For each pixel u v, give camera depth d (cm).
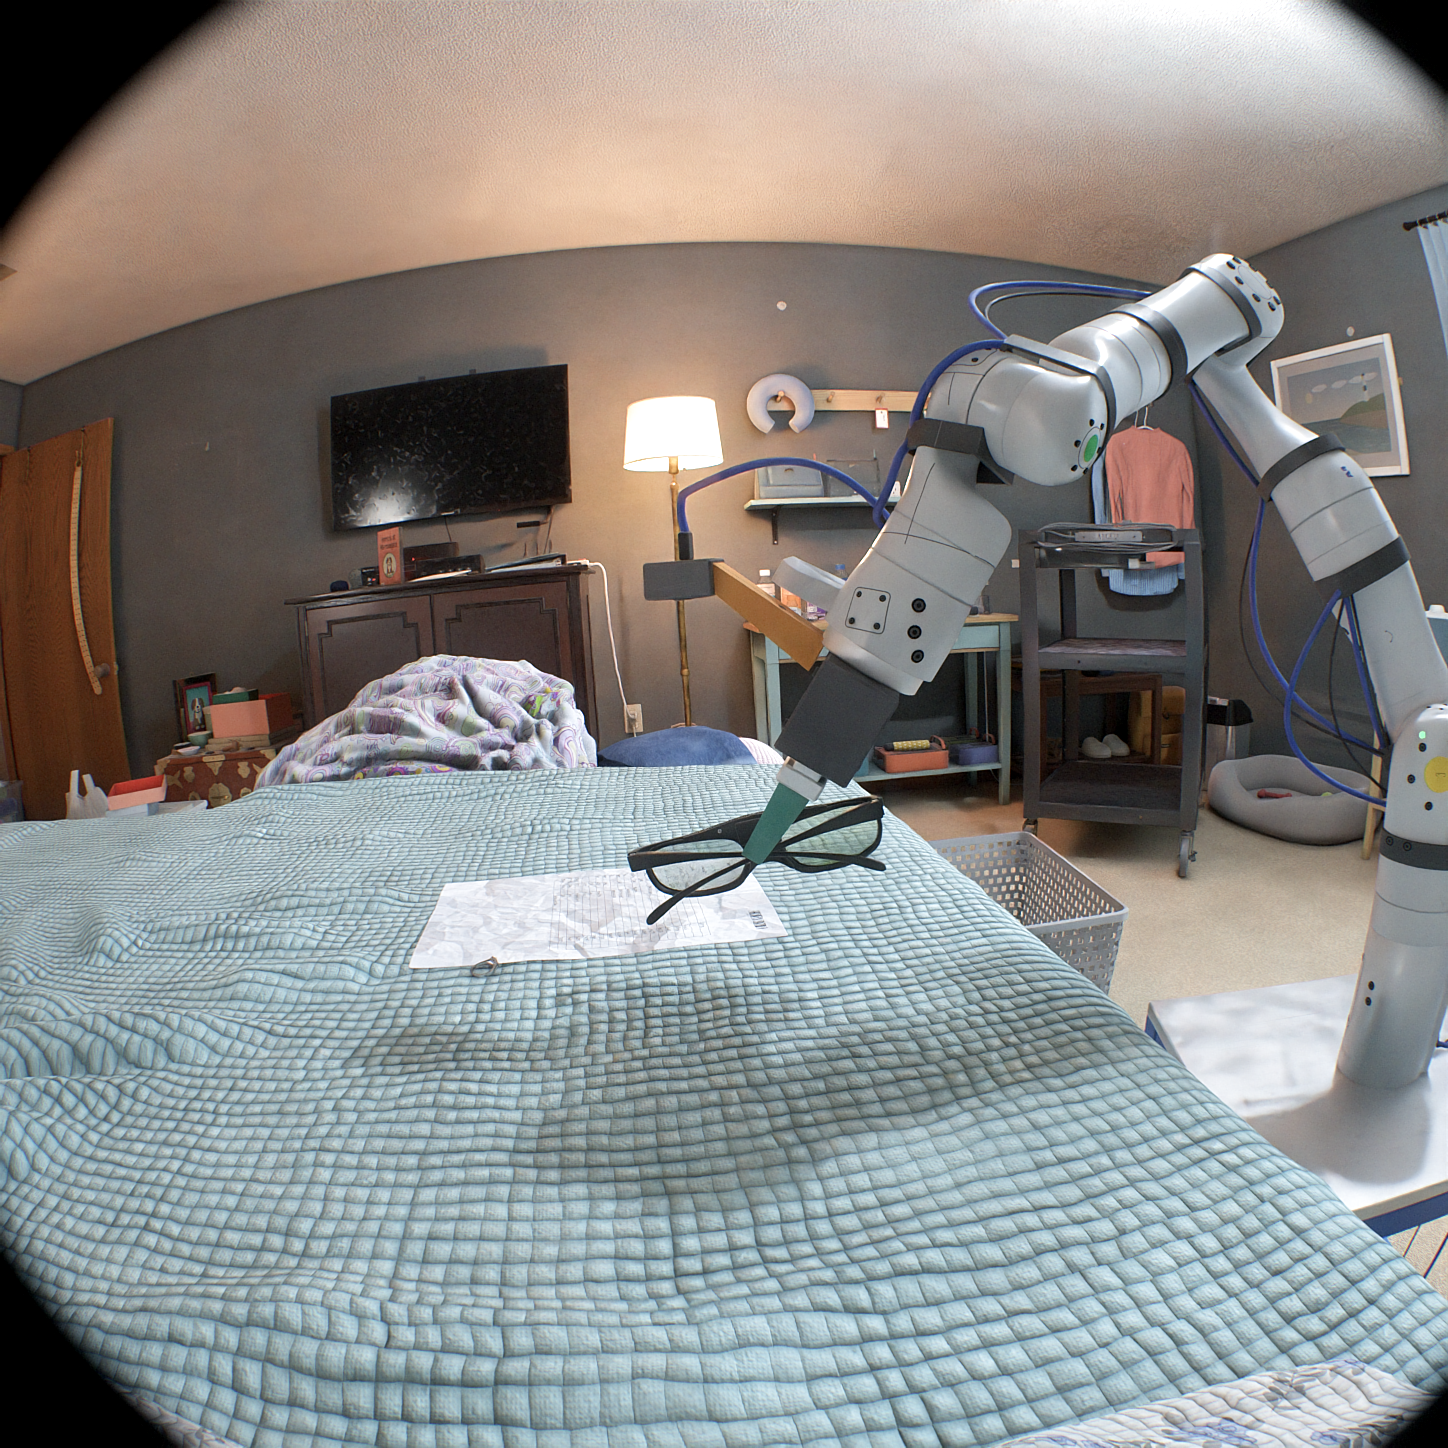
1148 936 203.1
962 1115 40.5
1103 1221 30.7
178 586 299.6
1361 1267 22.8
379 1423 19.4
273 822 103.8
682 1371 23.4
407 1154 37.1
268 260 243.4
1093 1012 49.5
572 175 235.9
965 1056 46.5
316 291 287.4
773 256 320.3
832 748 48.2
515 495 314.1
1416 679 55.4
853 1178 36.1
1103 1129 37.6
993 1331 25.3
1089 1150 36.1
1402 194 185.4
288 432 298.1
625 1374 23.1
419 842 93.9
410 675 146.4
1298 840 255.9
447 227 260.1
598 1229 32.8
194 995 52.0
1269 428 57.5
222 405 288.8
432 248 277.1
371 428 295.7
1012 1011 50.9
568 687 156.9
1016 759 355.3
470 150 203.3
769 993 56.2
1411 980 52.6
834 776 48.5
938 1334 25.5
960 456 49.0
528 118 190.4
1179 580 377.9
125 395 275.5
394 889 76.2
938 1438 20.3
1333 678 296.0
